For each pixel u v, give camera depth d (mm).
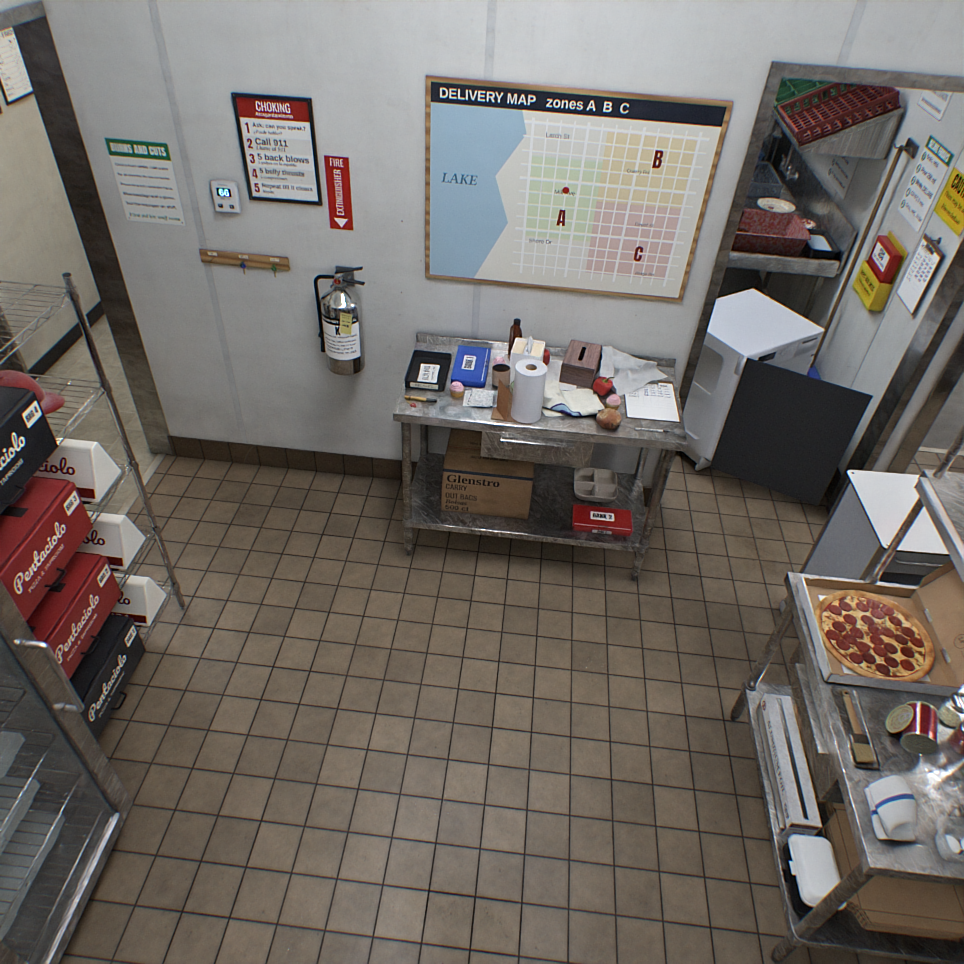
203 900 2419
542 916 2438
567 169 2845
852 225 4211
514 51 2607
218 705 2950
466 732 2921
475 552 3653
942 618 2272
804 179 5025
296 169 2956
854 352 4049
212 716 2913
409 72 2686
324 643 3200
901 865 1784
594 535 3436
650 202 2897
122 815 2414
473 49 2616
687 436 4177
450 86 2692
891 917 2216
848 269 4243
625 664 3203
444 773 2789
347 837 2594
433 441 3832
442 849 2581
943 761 1997
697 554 3725
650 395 3177
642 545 3388
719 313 3947
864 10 2427
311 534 3684
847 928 2238
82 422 4251
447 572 3544
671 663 3220
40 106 2896
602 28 2534
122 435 2623
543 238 3037
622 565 3641
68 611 2362
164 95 2824
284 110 2811
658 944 2395
